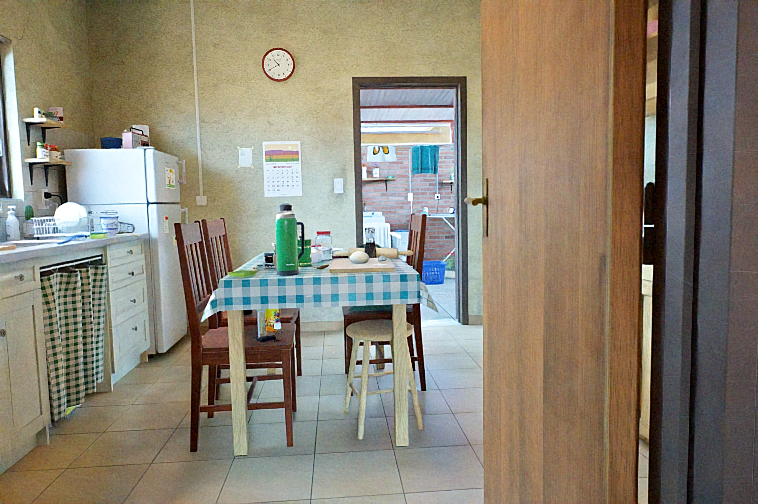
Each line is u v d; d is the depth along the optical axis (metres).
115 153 3.425
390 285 2.068
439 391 2.819
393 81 4.140
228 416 2.544
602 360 0.686
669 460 0.607
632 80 0.639
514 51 1.091
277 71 4.051
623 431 0.675
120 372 3.158
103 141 3.735
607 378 0.672
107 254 2.880
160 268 3.515
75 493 1.880
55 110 3.319
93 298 2.778
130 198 3.455
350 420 2.466
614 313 0.662
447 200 8.447
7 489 1.917
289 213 2.100
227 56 4.030
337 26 4.077
